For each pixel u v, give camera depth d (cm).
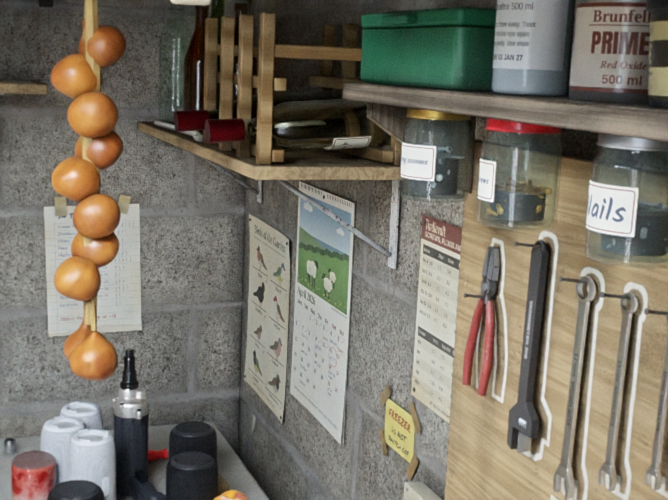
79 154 122.7
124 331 240.5
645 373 96.3
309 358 202.6
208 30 171.9
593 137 113.0
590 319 104.3
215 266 245.1
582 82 82.4
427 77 103.4
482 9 97.9
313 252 198.7
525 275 115.8
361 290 177.3
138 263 238.3
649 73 72.6
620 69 80.0
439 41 100.8
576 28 83.2
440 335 148.5
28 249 229.4
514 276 118.0
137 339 241.9
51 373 236.3
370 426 175.0
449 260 145.3
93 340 122.9
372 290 172.7
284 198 215.8
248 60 153.3
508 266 119.2
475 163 126.0
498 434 122.4
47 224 229.6
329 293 191.1
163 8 229.8
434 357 150.6
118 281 237.4
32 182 227.1
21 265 229.5
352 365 182.2
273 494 229.5
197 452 195.8
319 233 195.1
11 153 224.4
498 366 122.0
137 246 237.5
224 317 248.3
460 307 130.7
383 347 169.0
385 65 112.6
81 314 235.8
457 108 94.1
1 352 231.6
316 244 196.9
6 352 232.0
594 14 80.8
